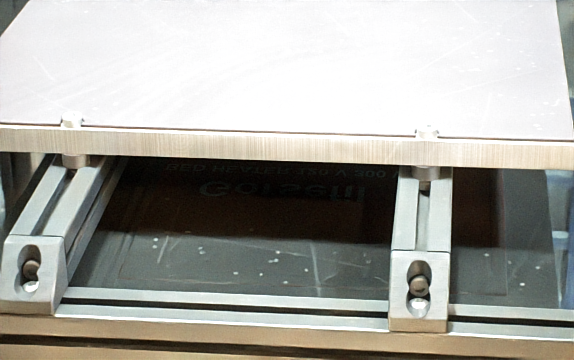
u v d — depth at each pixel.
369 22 0.475
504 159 0.397
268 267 0.402
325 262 0.404
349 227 0.422
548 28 0.466
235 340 0.367
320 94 0.423
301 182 0.448
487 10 0.482
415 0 0.493
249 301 0.374
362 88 0.426
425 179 0.400
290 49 0.455
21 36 0.470
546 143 0.393
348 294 0.388
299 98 0.421
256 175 0.453
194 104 0.418
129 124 0.407
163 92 0.427
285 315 0.368
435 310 0.358
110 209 0.435
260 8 0.489
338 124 0.404
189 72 0.440
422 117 0.407
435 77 0.433
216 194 0.442
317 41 0.461
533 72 0.434
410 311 0.359
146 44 0.461
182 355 0.371
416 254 0.364
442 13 0.481
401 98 0.419
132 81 0.435
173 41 0.463
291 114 0.411
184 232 0.421
